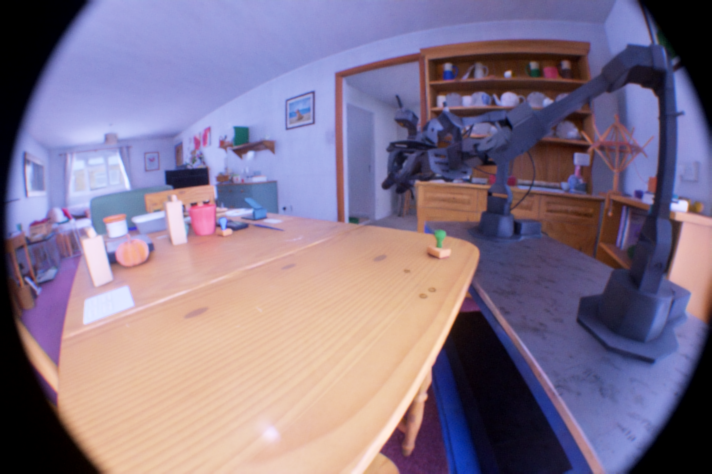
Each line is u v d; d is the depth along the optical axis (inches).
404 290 15.35
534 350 10.18
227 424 5.66
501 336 13.49
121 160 172.84
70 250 88.63
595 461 3.60
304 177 114.19
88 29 26.52
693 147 15.24
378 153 172.89
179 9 39.76
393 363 9.09
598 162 50.56
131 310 10.82
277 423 6.08
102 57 42.89
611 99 42.93
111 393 5.06
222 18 51.27
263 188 118.39
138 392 5.70
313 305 13.62
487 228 31.38
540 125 12.14
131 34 40.34
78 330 7.49
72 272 69.26
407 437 23.12
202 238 27.54
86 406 3.89
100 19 26.27
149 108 111.67
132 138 172.14
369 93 150.35
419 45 71.43
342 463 4.88
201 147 175.67
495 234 30.61
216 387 7.11
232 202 124.74
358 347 10.13
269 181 120.09
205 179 152.85
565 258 22.25
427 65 63.36
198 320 11.18
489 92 63.18
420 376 8.37
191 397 6.35
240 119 135.73
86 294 11.20
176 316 11.19
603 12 30.57
